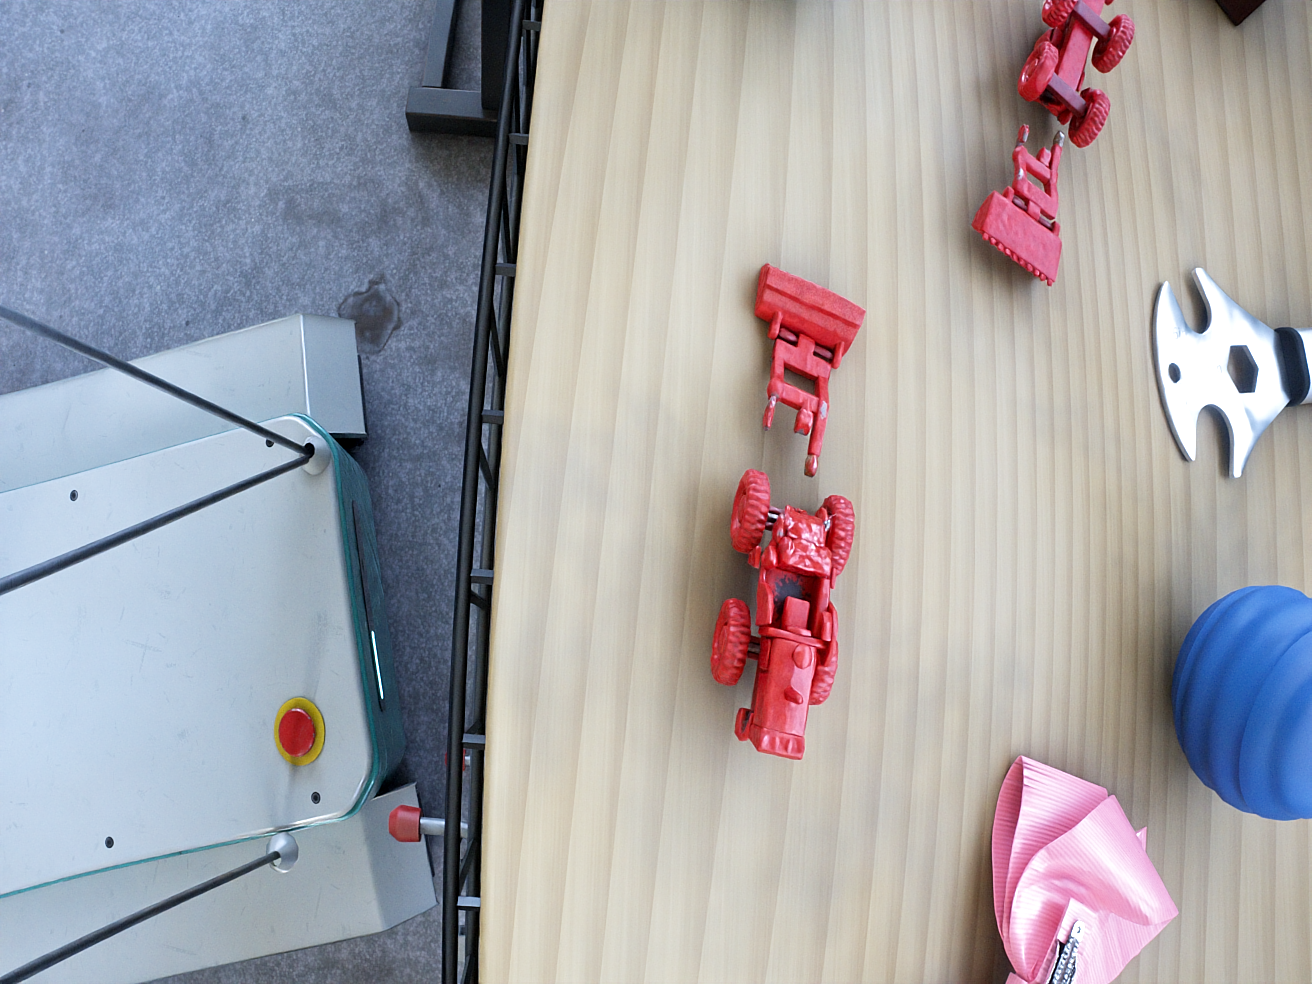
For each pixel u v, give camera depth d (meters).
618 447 0.193
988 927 0.194
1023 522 0.211
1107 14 0.249
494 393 0.279
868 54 0.223
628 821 0.182
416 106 0.844
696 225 0.204
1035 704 0.205
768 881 0.186
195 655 0.559
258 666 0.568
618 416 0.194
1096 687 0.210
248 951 0.592
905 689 0.198
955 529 0.207
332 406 0.686
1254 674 0.171
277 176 0.839
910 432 0.208
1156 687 0.214
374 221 0.854
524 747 0.180
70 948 0.308
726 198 0.207
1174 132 0.248
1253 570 0.228
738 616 0.176
